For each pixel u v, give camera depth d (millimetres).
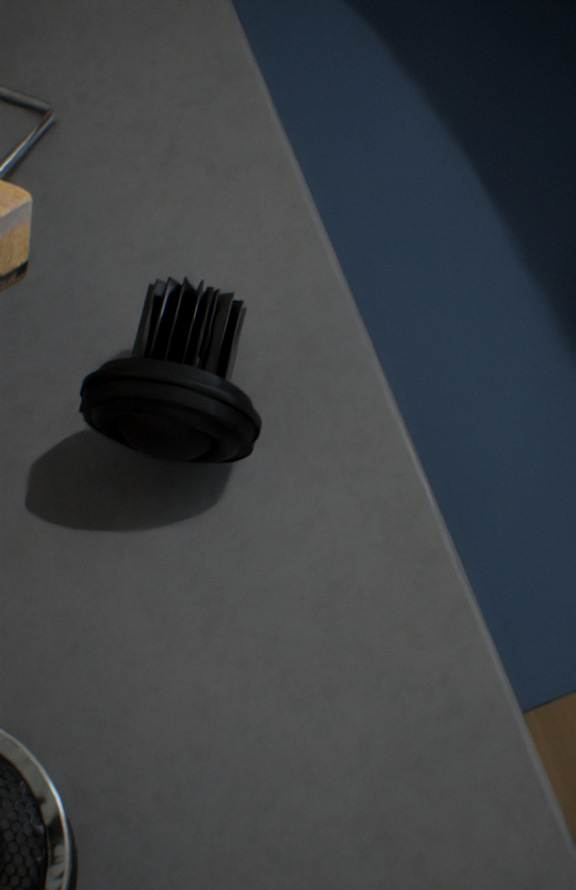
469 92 882
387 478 525
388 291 858
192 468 530
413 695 507
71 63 571
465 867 493
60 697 514
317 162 877
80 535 527
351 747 504
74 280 550
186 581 521
